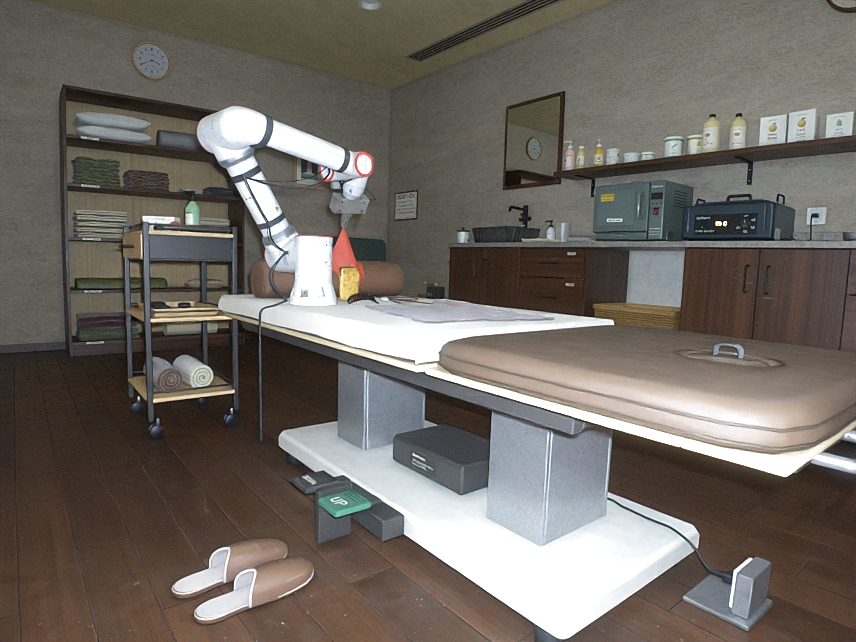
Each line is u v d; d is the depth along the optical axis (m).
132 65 3.896
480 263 3.771
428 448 1.489
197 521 1.402
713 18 2.894
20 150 3.528
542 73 3.858
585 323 1.419
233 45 4.274
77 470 1.691
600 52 3.473
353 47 4.284
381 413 1.720
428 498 1.362
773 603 1.103
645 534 1.197
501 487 1.218
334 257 1.993
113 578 1.127
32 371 3.076
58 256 3.743
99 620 0.989
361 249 5.220
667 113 3.143
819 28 2.498
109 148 3.771
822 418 0.626
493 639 0.991
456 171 4.641
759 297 2.365
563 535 1.181
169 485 1.617
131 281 3.780
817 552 1.312
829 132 2.381
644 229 2.870
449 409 2.596
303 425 2.269
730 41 2.833
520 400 0.869
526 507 1.161
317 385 3.003
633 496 1.647
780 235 2.446
